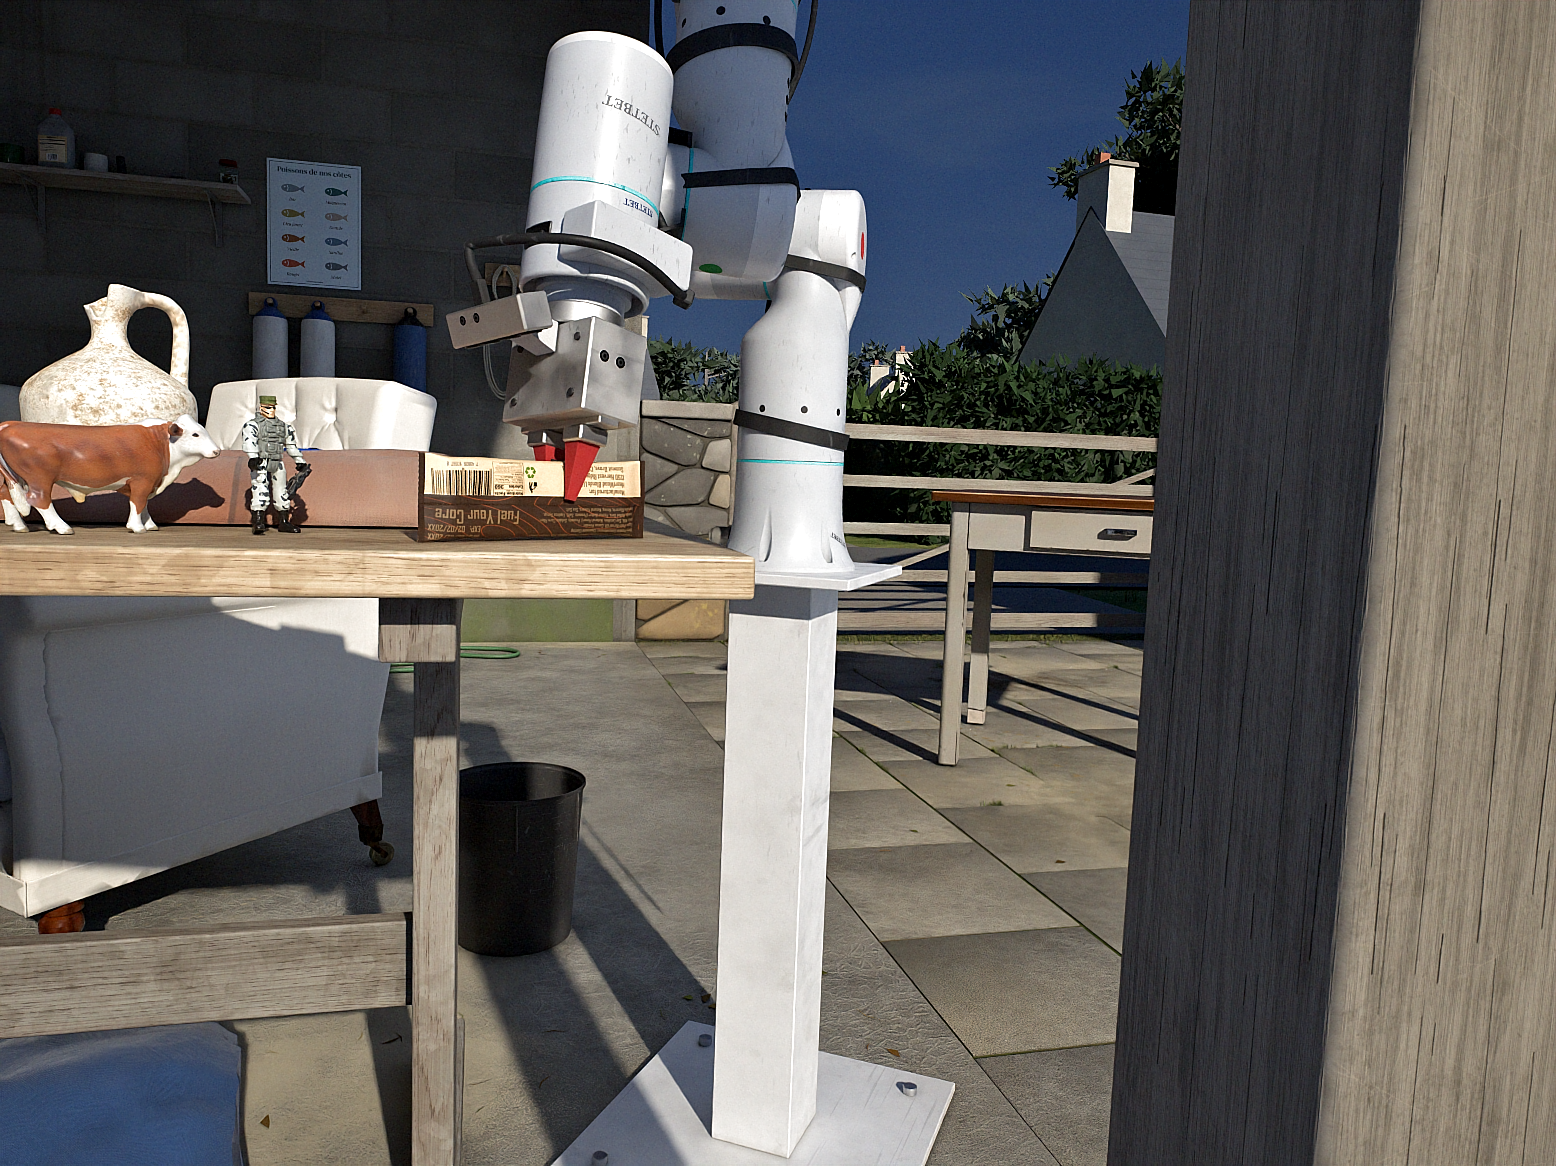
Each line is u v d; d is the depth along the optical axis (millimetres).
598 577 716
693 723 3511
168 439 753
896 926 2003
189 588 657
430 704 1044
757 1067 1302
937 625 5480
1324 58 352
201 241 4445
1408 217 322
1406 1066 353
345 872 2162
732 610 1266
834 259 1195
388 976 1117
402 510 881
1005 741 3426
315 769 2024
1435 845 346
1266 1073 373
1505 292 330
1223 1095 395
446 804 1058
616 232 778
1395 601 332
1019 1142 1367
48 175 4105
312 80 4483
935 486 5401
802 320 1202
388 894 2063
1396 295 325
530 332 755
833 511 1247
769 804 1269
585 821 2521
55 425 712
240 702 1869
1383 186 329
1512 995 361
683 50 934
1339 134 346
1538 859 357
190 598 1751
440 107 4613
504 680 4077
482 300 782
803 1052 1322
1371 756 337
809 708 1251
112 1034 1067
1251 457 384
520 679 4106
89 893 1648
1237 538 391
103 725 1657
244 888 2066
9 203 4267
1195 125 416
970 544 3030
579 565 713
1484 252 327
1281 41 372
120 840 1686
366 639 2111
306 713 1993
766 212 919
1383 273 328
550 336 801
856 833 2507
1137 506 2839
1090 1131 1396
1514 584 343
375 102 4549
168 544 669
